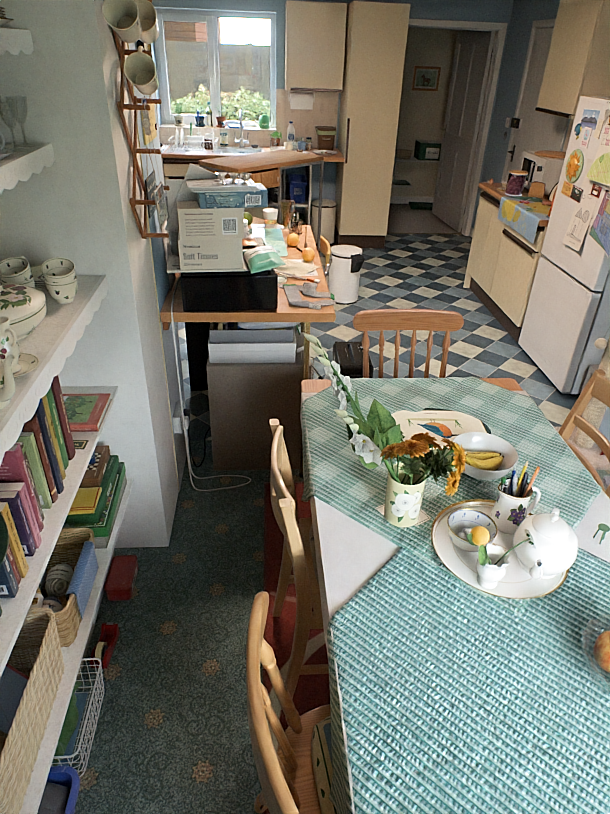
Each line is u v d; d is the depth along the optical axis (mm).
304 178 5950
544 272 3718
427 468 1402
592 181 3134
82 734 1603
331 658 1147
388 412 1464
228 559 2349
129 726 1762
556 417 3365
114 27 1454
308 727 1324
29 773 1270
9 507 1227
